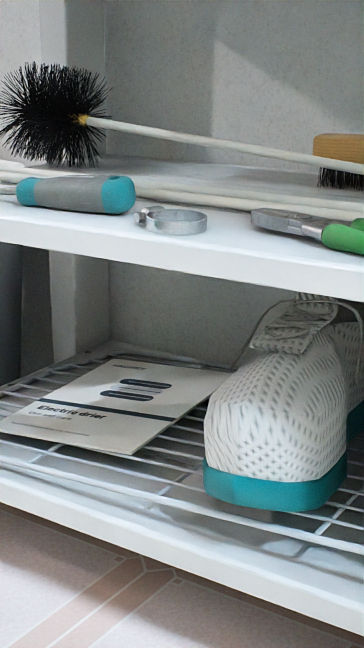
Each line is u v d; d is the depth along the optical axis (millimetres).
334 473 661
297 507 628
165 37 974
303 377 655
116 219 668
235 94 944
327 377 673
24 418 839
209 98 962
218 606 739
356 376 692
